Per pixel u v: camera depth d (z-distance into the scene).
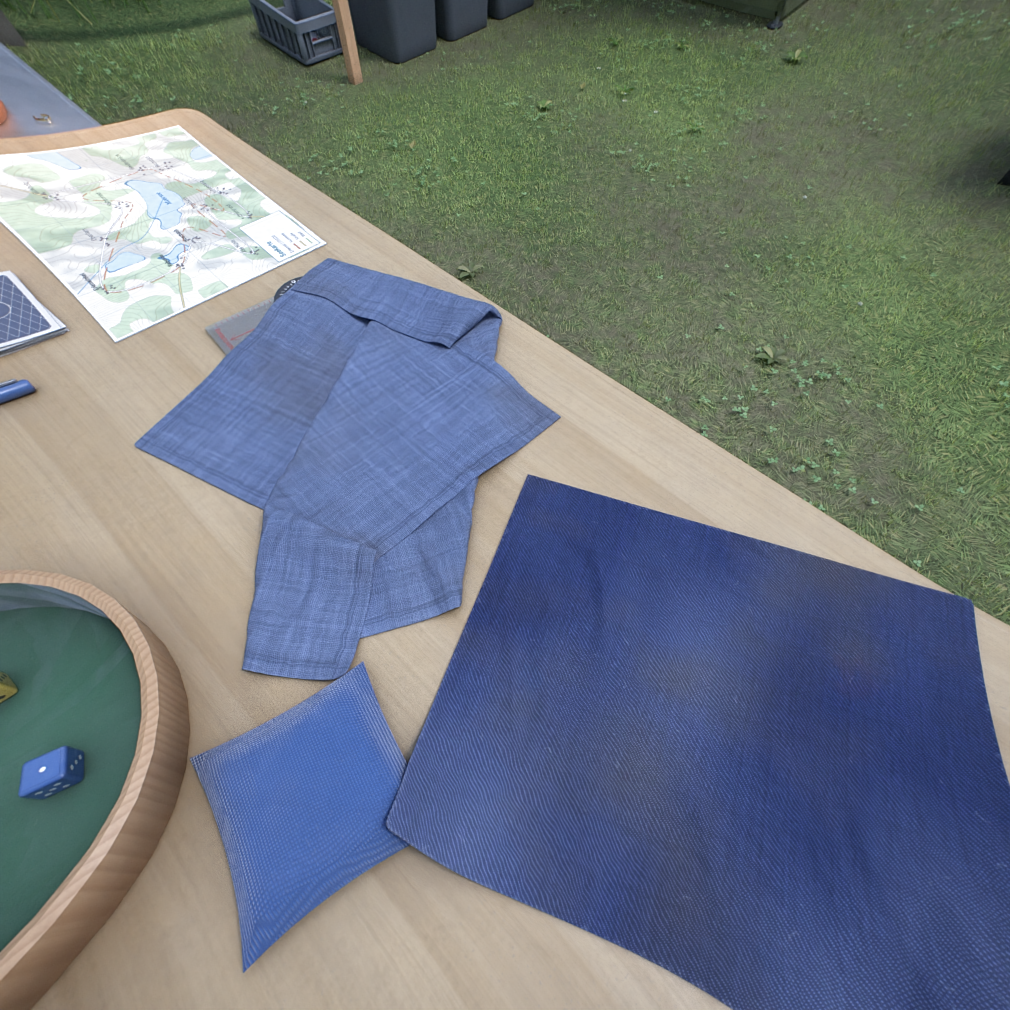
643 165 2.047
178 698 0.332
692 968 0.279
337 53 2.493
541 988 0.276
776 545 0.404
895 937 0.290
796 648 0.364
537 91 2.354
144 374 0.494
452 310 0.522
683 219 1.867
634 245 1.790
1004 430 1.388
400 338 0.514
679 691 0.349
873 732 0.336
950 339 1.560
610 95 2.336
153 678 0.312
